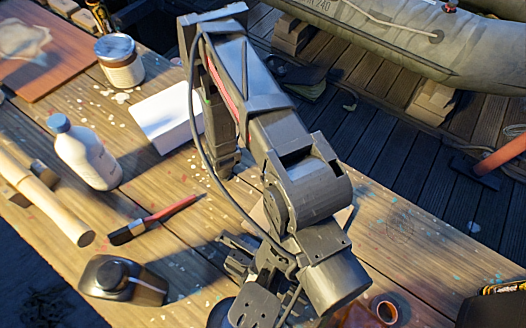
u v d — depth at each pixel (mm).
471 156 1767
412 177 1673
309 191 238
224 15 336
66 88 863
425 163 1726
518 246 1491
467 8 2042
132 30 2749
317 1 1649
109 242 602
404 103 1966
